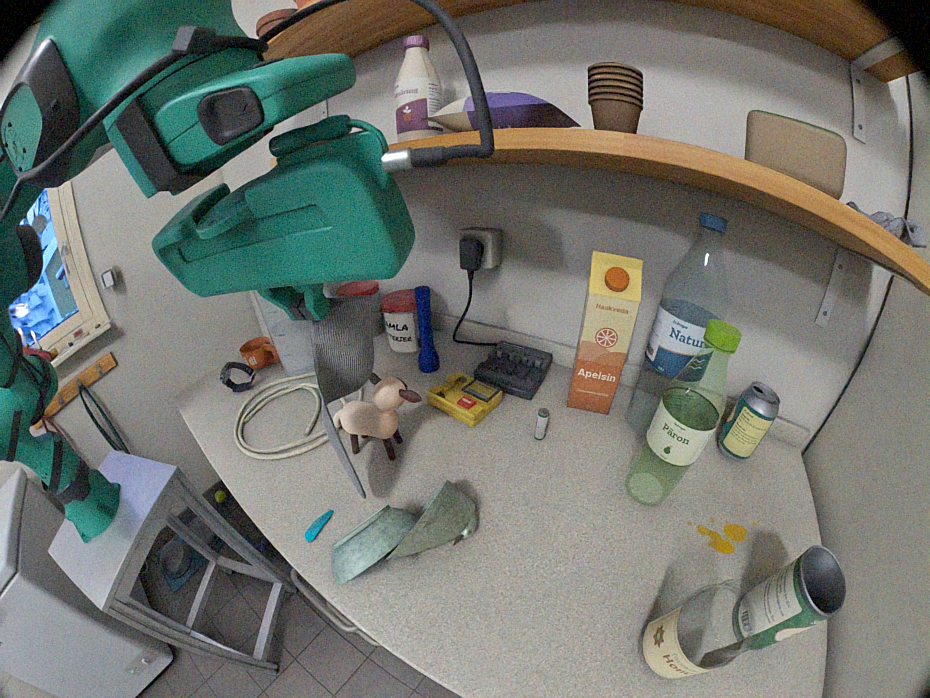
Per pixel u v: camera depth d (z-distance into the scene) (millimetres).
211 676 588
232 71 63
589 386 433
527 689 178
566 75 287
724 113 203
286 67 61
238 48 58
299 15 68
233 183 851
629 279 334
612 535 294
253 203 119
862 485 163
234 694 562
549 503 336
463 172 468
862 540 129
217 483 1280
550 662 196
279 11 230
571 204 411
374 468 386
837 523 191
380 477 374
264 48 69
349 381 293
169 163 70
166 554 955
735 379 391
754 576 209
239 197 125
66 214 394
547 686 178
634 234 384
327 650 790
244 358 569
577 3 194
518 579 266
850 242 123
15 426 156
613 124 219
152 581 828
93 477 355
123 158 61
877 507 122
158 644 546
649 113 266
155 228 722
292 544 292
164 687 459
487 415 462
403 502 345
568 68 278
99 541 318
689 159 160
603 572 261
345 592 254
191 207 132
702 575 232
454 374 508
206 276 172
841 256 185
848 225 92
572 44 248
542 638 215
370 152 109
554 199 420
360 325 259
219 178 864
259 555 781
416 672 753
